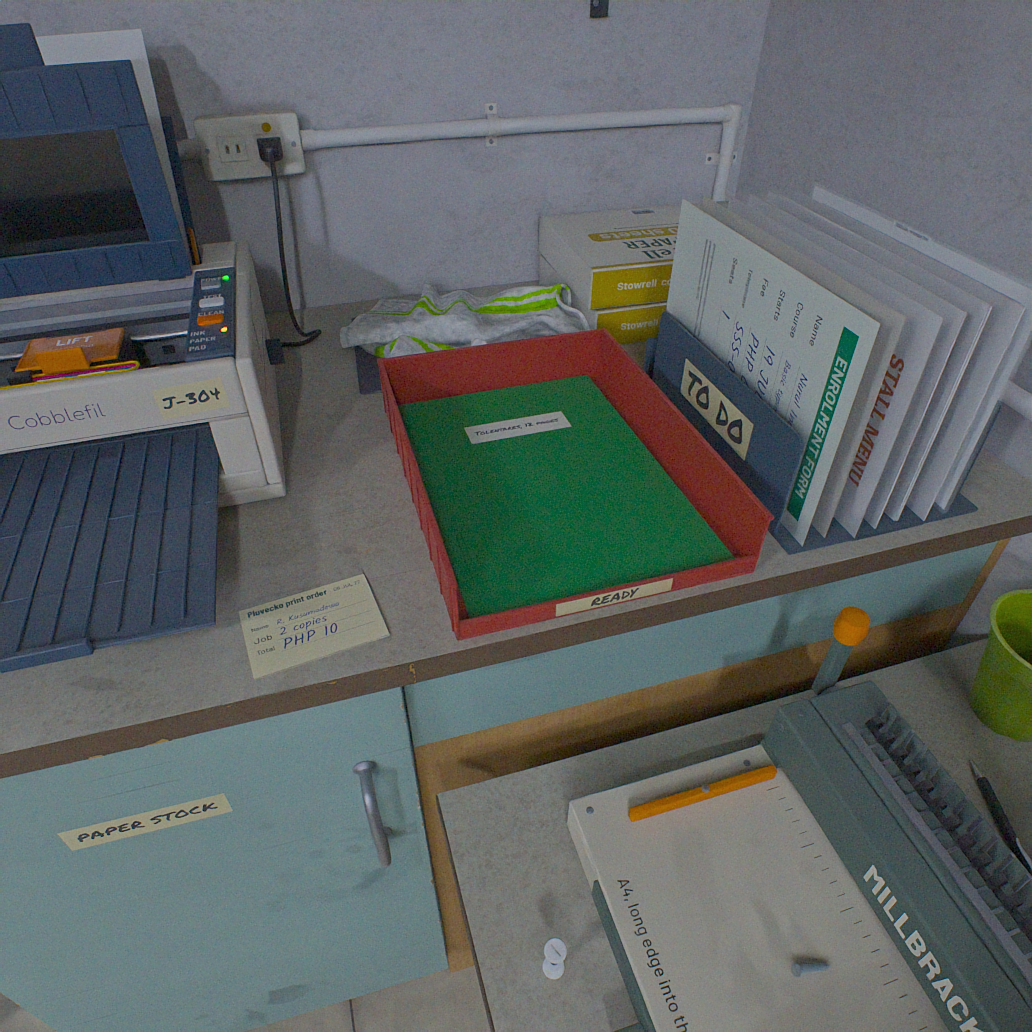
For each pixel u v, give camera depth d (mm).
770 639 722
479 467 708
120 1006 779
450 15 848
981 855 469
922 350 523
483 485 686
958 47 692
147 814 575
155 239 688
